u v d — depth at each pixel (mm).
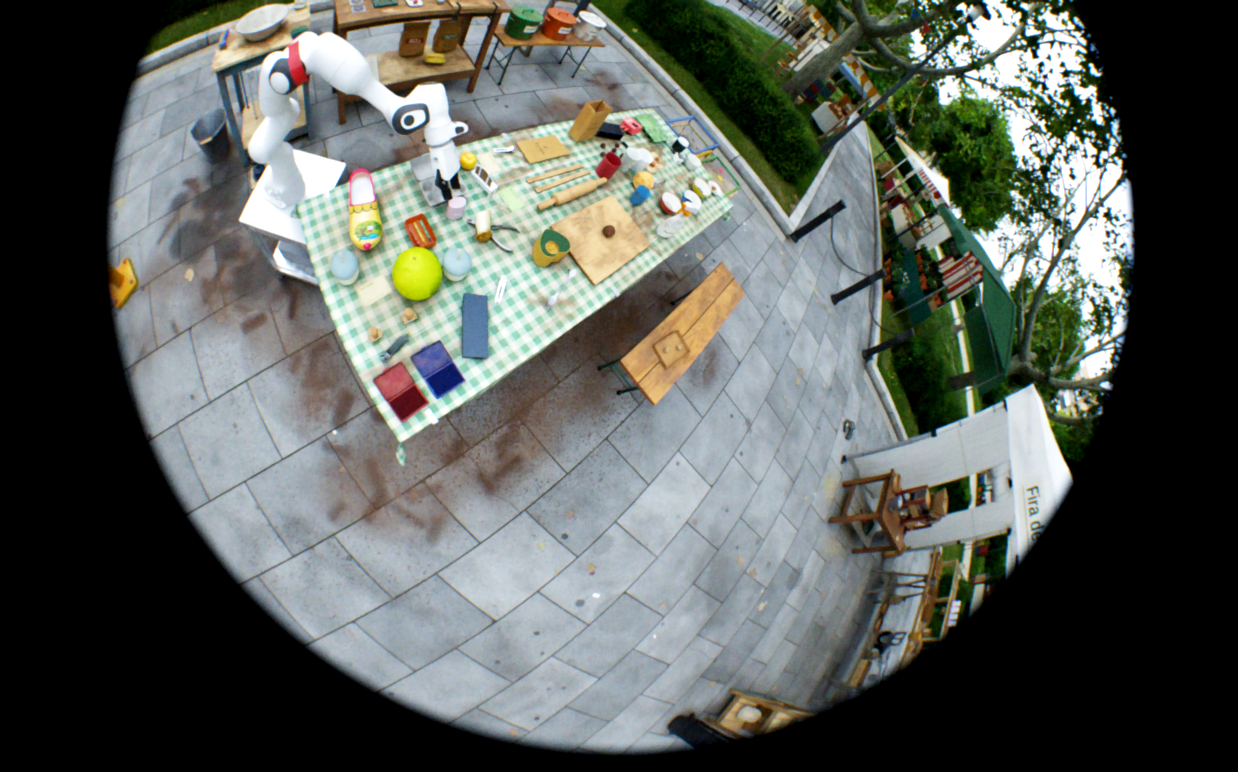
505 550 1058
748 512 1758
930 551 2615
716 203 1939
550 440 1499
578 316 1137
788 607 1330
